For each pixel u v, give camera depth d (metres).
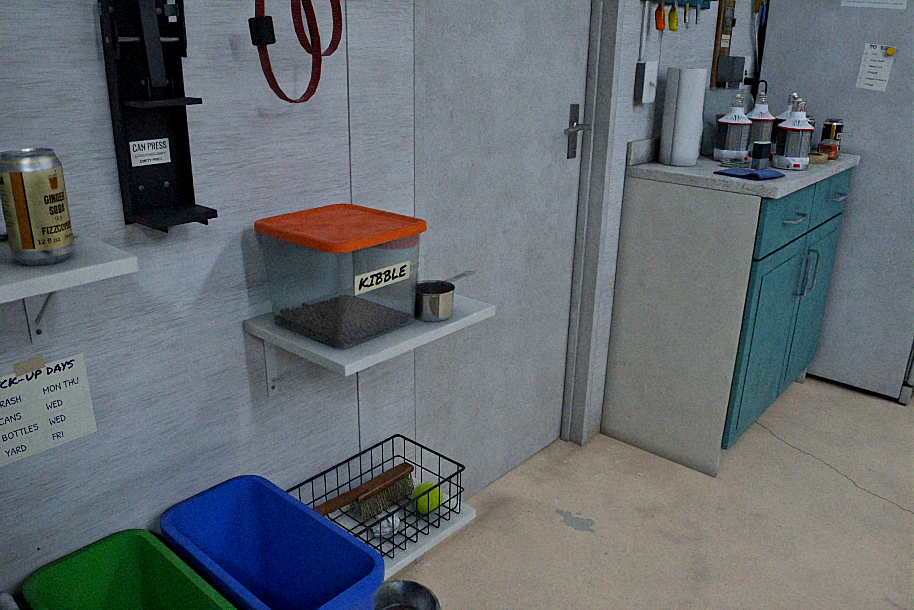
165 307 1.119
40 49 0.895
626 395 2.325
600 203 2.083
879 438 2.410
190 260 1.133
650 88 2.058
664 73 2.176
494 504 2.050
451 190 1.684
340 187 1.329
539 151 1.912
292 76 1.192
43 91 0.910
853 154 2.524
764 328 2.117
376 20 1.296
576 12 1.889
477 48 1.632
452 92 1.606
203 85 1.077
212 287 1.175
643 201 2.114
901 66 2.353
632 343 2.261
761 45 2.724
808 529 1.946
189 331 1.162
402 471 1.514
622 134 2.069
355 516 1.457
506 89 1.746
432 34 1.516
